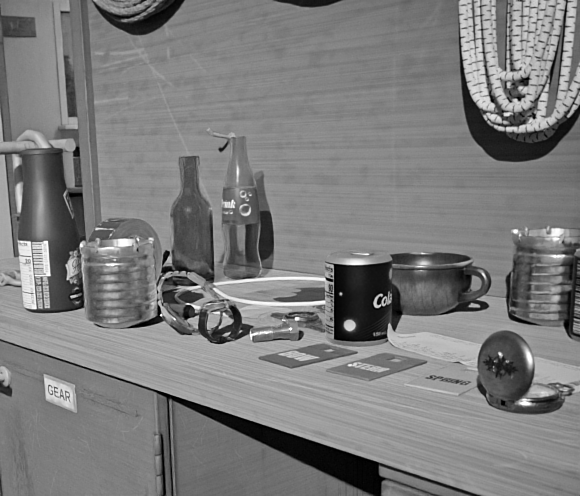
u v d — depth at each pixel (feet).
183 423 3.147
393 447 2.135
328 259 2.878
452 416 2.135
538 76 3.022
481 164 3.537
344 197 4.137
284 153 4.393
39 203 3.581
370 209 4.027
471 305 3.452
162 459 3.118
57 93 18.717
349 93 3.999
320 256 4.329
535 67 3.013
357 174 4.050
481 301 3.521
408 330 3.071
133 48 5.214
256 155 4.554
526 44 3.058
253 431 3.378
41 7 18.160
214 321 3.369
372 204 4.013
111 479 3.395
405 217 3.881
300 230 4.404
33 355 3.725
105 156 5.660
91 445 3.471
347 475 3.784
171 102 5.025
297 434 2.402
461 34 3.241
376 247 4.041
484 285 3.148
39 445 3.840
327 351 2.793
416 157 3.777
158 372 2.878
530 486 1.854
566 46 3.063
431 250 3.804
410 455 2.098
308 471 3.619
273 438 3.455
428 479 2.159
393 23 3.743
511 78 3.097
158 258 3.956
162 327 3.304
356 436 2.226
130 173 5.475
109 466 3.389
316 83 4.143
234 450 3.331
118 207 5.650
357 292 2.816
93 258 3.214
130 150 5.430
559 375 2.434
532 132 3.341
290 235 4.466
